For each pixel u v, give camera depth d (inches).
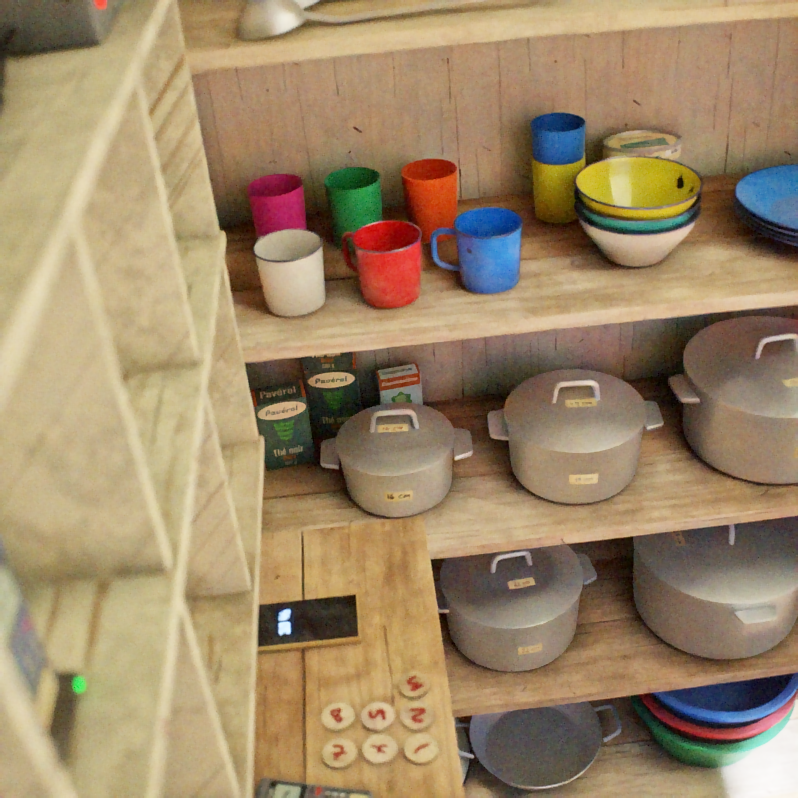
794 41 53.60
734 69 54.31
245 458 44.09
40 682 20.50
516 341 63.18
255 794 38.75
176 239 39.29
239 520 40.90
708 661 63.35
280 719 41.55
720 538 63.21
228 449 44.70
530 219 54.94
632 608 67.51
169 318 30.99
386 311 48.41
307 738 40.70
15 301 15.65
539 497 57.09
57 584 24.65
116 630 23.30
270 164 55.64
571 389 57.06
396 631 44.91
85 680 22.16
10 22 26.25
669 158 53.80
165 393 30.93
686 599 61.05
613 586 69.25
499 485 58.19
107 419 22.04
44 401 21.67
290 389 59.18
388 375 61.62
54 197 18.80
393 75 53.34
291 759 39.93
